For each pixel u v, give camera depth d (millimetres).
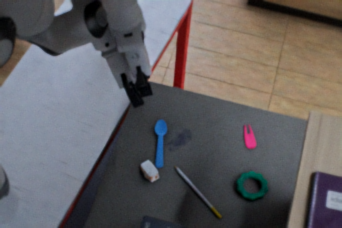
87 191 2470
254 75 3224
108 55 1764
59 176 1894
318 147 1500
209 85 3178
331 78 3236
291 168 1886
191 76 3203
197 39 3338
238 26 3400
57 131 1979
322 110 3124
